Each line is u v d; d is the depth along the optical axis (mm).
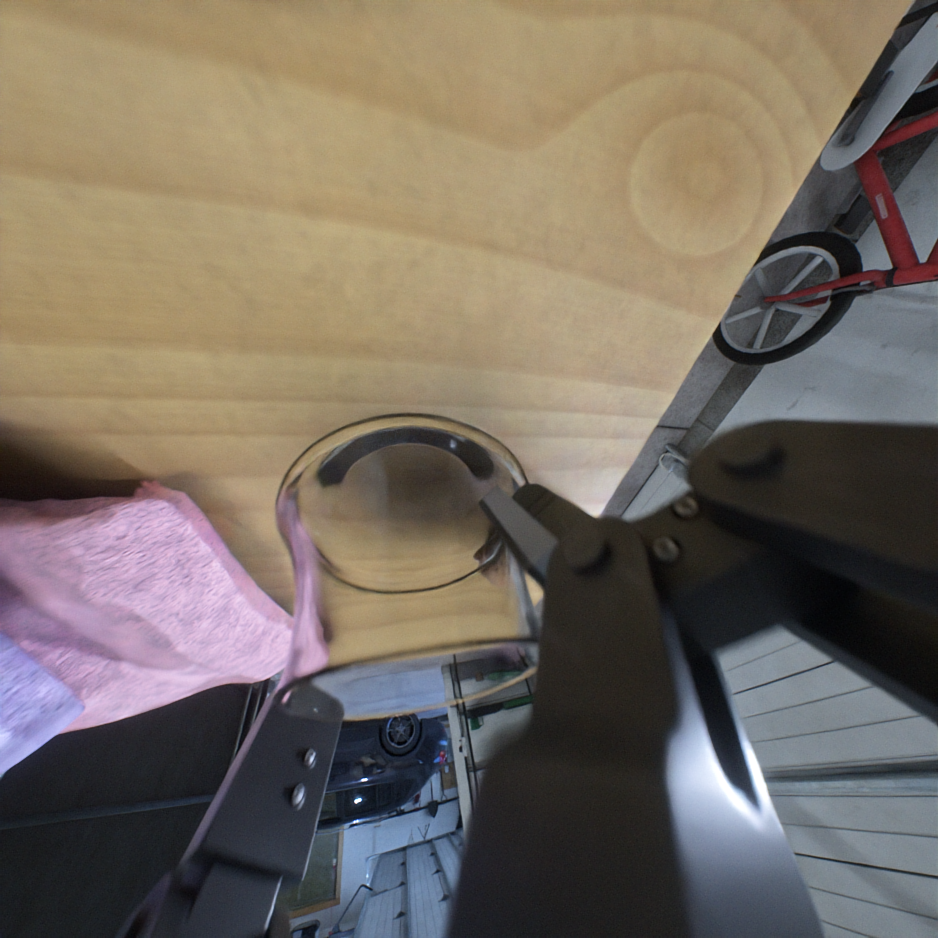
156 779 849
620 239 83
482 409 115
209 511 118
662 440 1448
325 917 4274
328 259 72
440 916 2394
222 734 1233
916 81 472
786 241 746
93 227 55
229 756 1267
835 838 772
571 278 88
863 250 778
